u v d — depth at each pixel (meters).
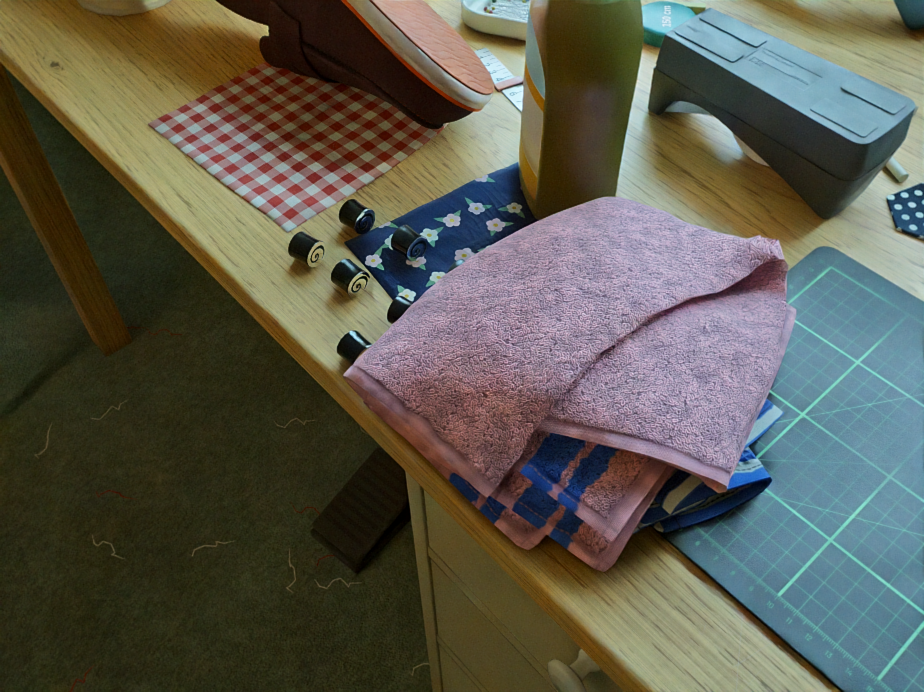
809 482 0.439
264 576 1.208
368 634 1.156
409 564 1.216
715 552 0.416
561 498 0.407
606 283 0.433
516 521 0.421
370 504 1.219
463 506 0.437
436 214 0.564
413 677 1.121
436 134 0.616
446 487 0.444
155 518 1.266
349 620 1.168
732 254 0.465
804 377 0.479
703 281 0.448
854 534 0.421
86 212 1.666
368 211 0.546
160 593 1.195
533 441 0.419
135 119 0.632
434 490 0.453
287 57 0.619
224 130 0.622
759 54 0.558
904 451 0.449
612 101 0.481
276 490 1.291
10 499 1.288
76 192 1.701
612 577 0.412
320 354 0.497
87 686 1.120
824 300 0.513
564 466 0.411
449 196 0.574
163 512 1.271
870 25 0.692
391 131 0.618
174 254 1.594
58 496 1.290
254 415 1.374
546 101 0.485
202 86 0.655
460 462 0.419
